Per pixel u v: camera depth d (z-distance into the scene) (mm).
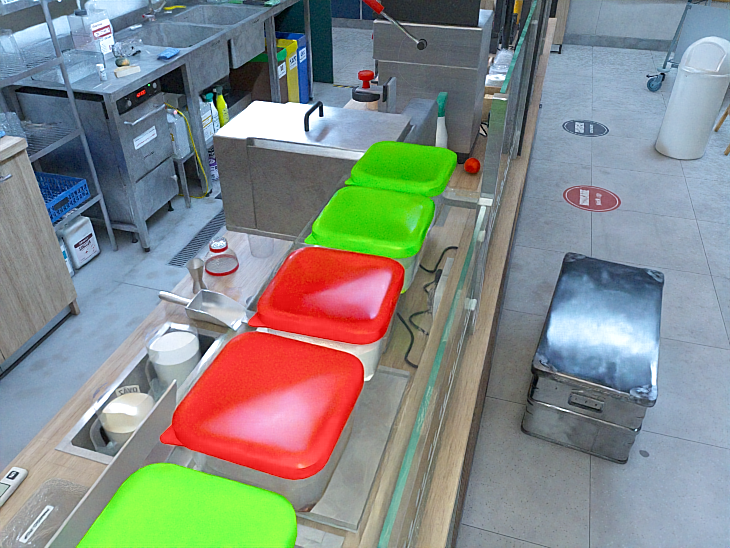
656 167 4200
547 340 2232
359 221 791
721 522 2015
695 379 2550
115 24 3699
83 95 2995
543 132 4712
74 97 2975
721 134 4665
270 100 4724
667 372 2584
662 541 1962
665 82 5670
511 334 2787
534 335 2780
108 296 3033
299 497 537
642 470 2183
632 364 2128
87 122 3013
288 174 1164
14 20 3026
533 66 1719
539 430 2284
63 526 464
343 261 716
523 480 2151
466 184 2051
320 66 5622
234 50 3946
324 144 1112
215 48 3704
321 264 711
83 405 1253
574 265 2625
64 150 3164
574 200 3817
